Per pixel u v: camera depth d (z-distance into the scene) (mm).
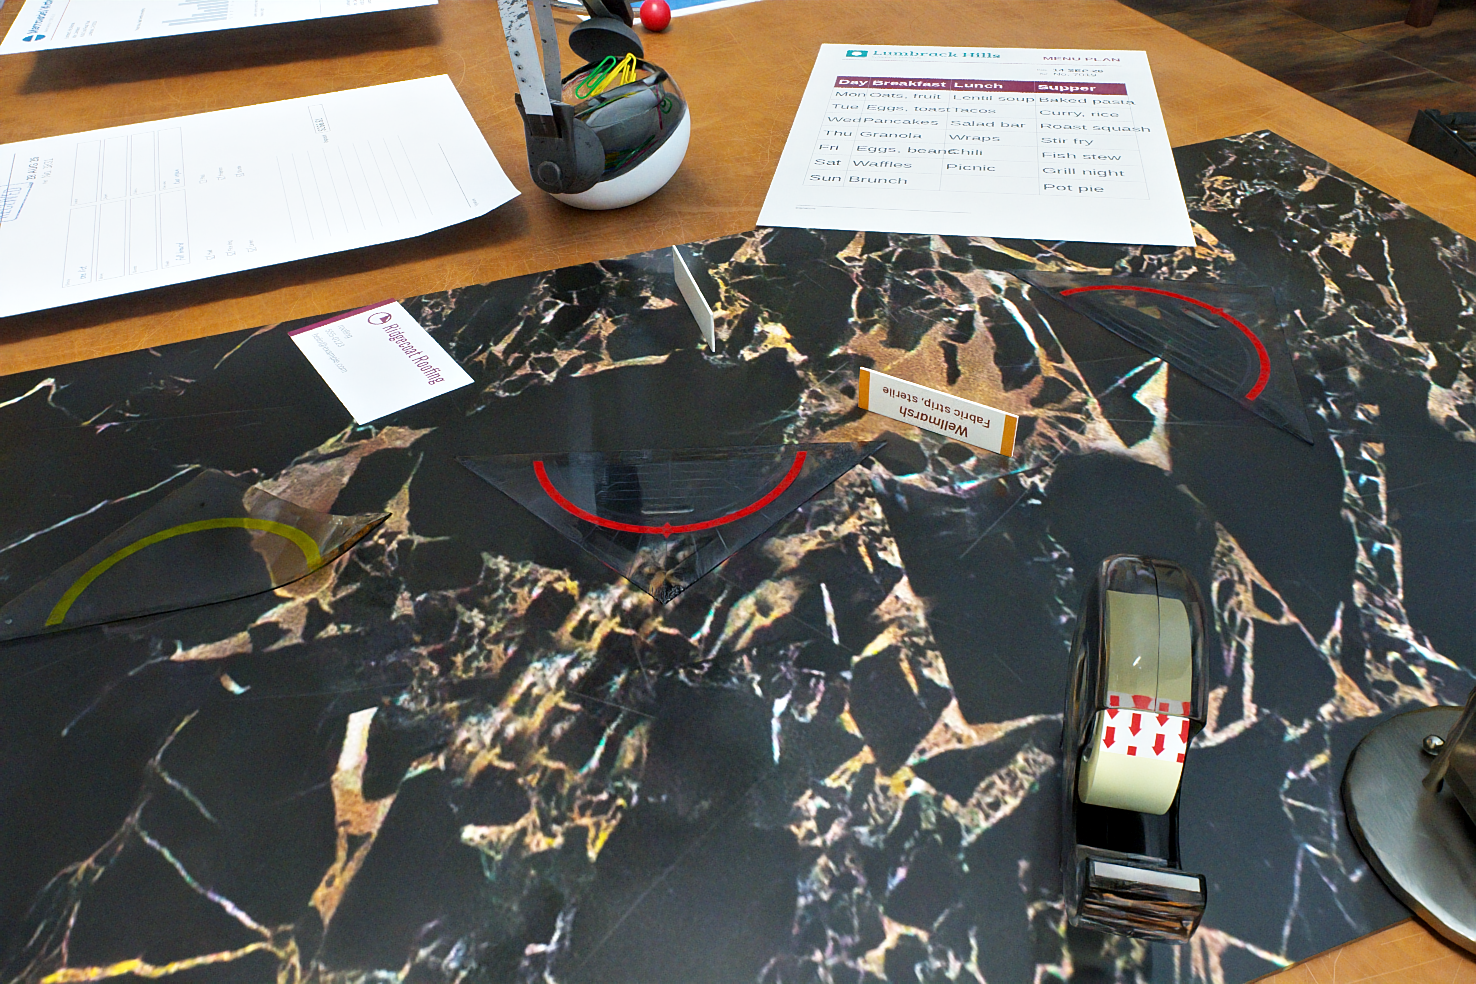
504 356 512
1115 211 598
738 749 343
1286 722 345
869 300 539
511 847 320
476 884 312
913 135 683
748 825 323
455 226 616
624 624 384
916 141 676
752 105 732
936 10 861
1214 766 334
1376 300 525
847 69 773
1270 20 2995
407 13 895
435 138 667
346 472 452
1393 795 318
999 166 646
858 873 311
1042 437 455
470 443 464
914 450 451
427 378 500
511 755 344
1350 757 332
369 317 541
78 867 320
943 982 287
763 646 375
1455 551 399
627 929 300
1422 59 2751
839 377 492
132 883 316
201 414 485
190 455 464
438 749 347
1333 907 299
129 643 385
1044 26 827
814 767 338
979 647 371
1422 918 295
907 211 607
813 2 885
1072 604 385
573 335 524
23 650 384
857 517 422
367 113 699
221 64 819
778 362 502
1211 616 379
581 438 464
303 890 312
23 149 672
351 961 296
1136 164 641
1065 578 394
